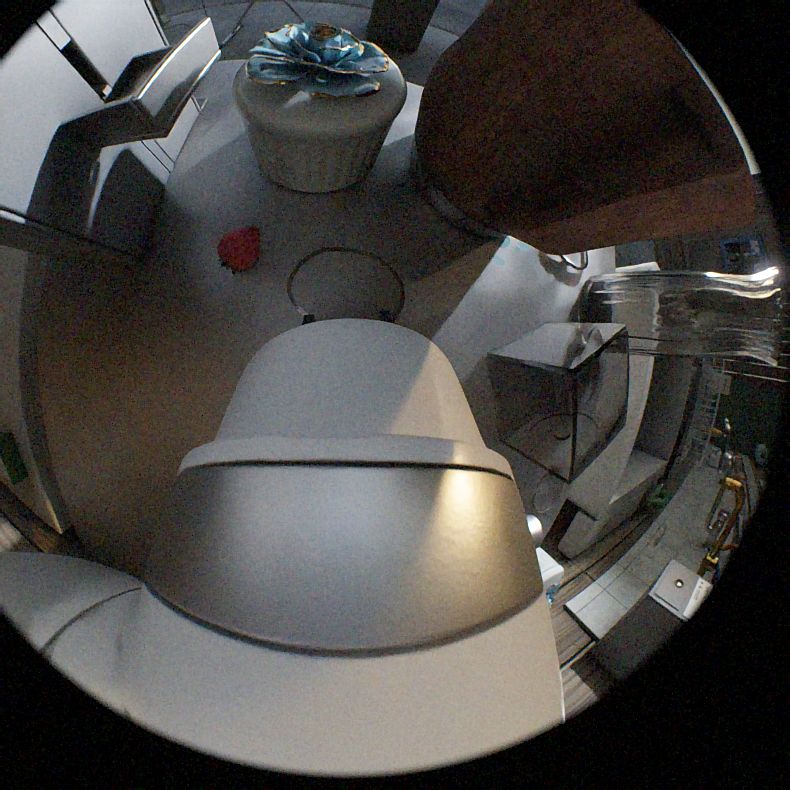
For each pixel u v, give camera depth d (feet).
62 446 0.411
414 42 2.926
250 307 0.477
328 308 0.497
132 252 0.391
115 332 0.435
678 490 0.913
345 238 0.494
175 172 0.431
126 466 0.450
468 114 0.242
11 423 0.356
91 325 0.422
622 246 4.247
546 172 0.231
